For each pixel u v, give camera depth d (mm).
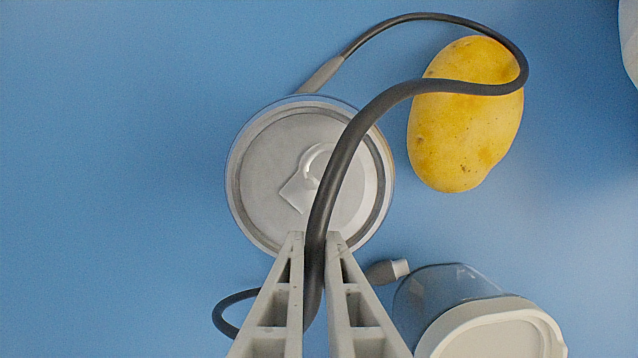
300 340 62
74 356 264
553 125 245
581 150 246
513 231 251
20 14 242
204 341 261
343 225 132
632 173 247
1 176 253
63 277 259
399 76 244
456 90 146
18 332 264
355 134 101
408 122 226
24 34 243
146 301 259
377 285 243
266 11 241
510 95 195
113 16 242
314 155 128
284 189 129
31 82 246
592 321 257
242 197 132
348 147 100
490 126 195
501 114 195
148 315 260
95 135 249
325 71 236
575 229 251
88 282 258
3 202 255
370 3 240
